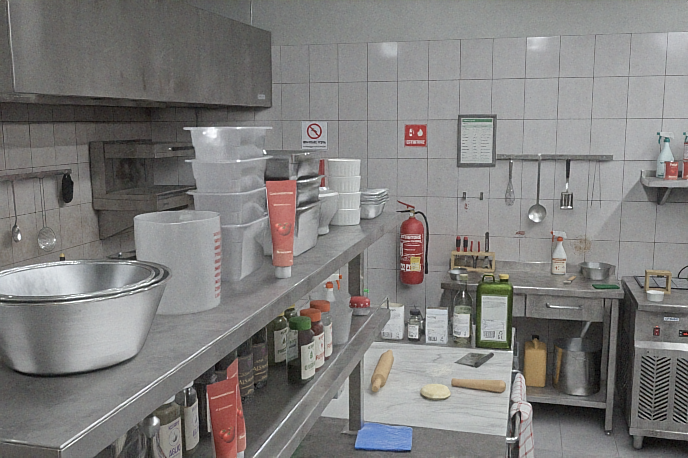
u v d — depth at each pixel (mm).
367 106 4638
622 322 4259
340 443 2058
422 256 4558
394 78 4562
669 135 4113
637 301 3734
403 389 2470
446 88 4486
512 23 4323
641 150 4243
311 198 1411
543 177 4415
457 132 4511
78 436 592
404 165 4632
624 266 4370
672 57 4123
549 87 4324
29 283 825
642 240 4319
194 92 3690
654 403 3874
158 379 719
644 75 4176
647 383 3867
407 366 2702
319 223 1608
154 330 887
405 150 4615
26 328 689
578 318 4050
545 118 4358
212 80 3892
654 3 4103
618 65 4204
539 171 4353
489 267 4509
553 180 4402
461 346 2939
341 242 1527
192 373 791
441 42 4450
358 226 1760
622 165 4284
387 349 2905
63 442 577
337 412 2278
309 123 4754
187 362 779
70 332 697
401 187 4660
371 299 4834
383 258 4767
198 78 3729
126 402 662
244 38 4299
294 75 4733
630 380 3857
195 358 797
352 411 2122
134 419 676
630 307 3953
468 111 4472
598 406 4097
